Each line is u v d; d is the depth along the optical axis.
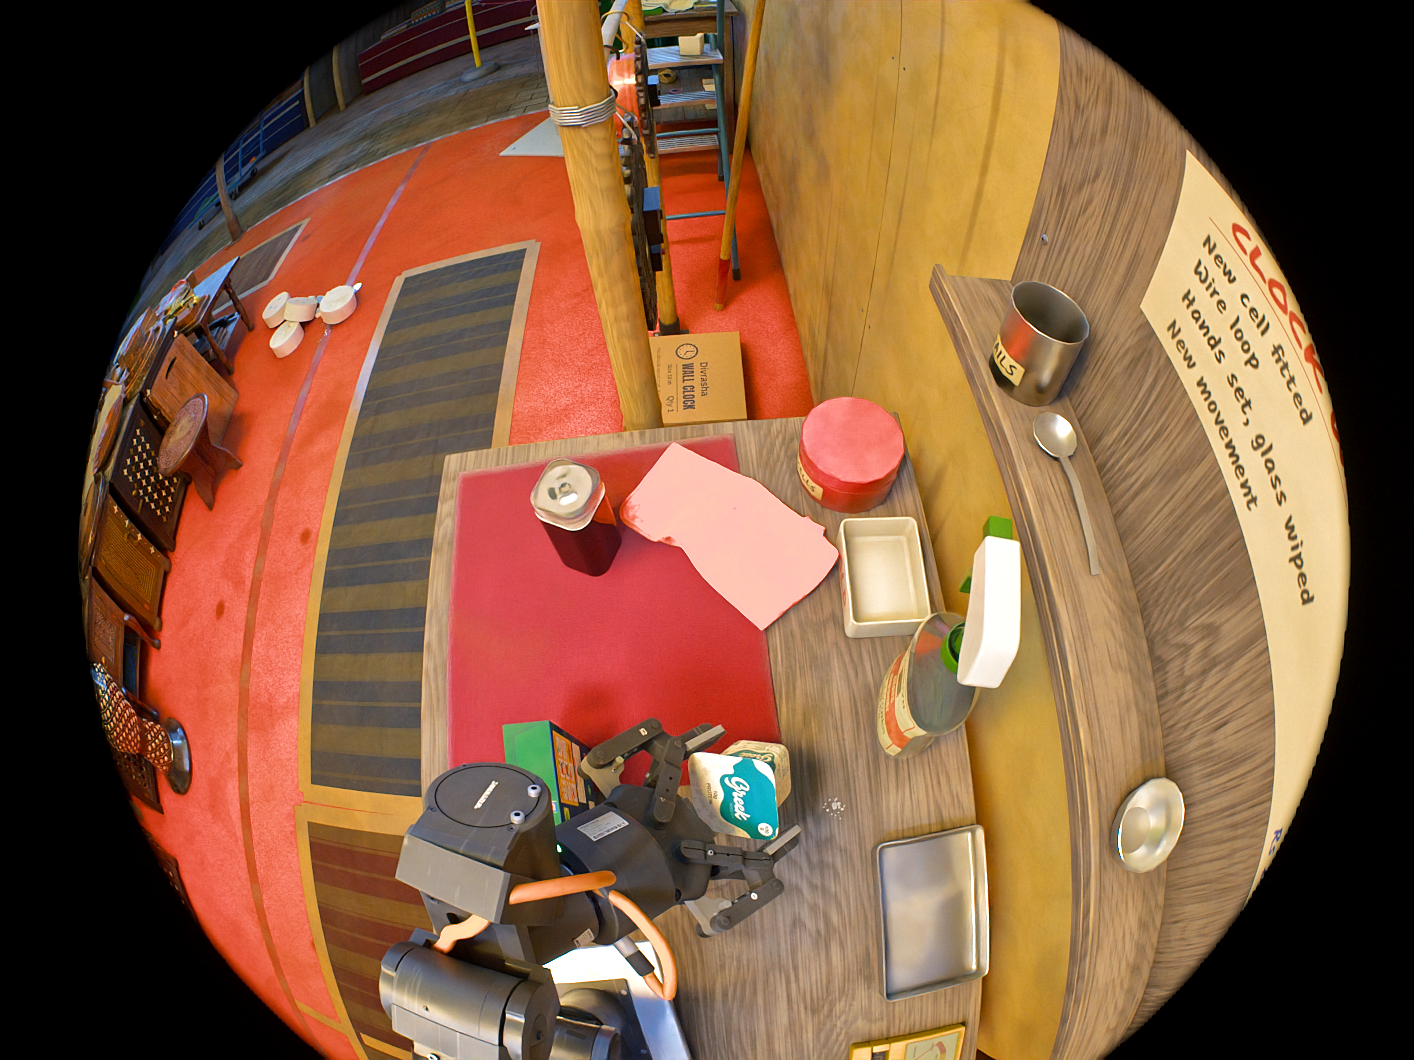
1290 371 0.152
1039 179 0.379
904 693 0.463
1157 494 0.313
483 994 0.197
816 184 1.206
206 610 1.482
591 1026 0.342
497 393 1.728
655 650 0.611
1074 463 0.387
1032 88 0.317
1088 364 0.373
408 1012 0.180
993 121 0.412
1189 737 0.273
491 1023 0.184
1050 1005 0.386
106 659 0.990
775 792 0.398
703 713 0.584
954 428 0.701
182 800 1.199
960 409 0.673
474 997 0.194
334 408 1.766
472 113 2.746
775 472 0.690
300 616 1.466
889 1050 0.412
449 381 1.764
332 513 1.593
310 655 1.417
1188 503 0.279
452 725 0.584
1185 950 0.192
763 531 0.646
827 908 0.504
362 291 2.023
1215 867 0.205
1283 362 0.157
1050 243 0.381
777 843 0.394
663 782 0.379
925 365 0.768
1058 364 0.363
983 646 0.339
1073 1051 0.201
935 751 0.560
